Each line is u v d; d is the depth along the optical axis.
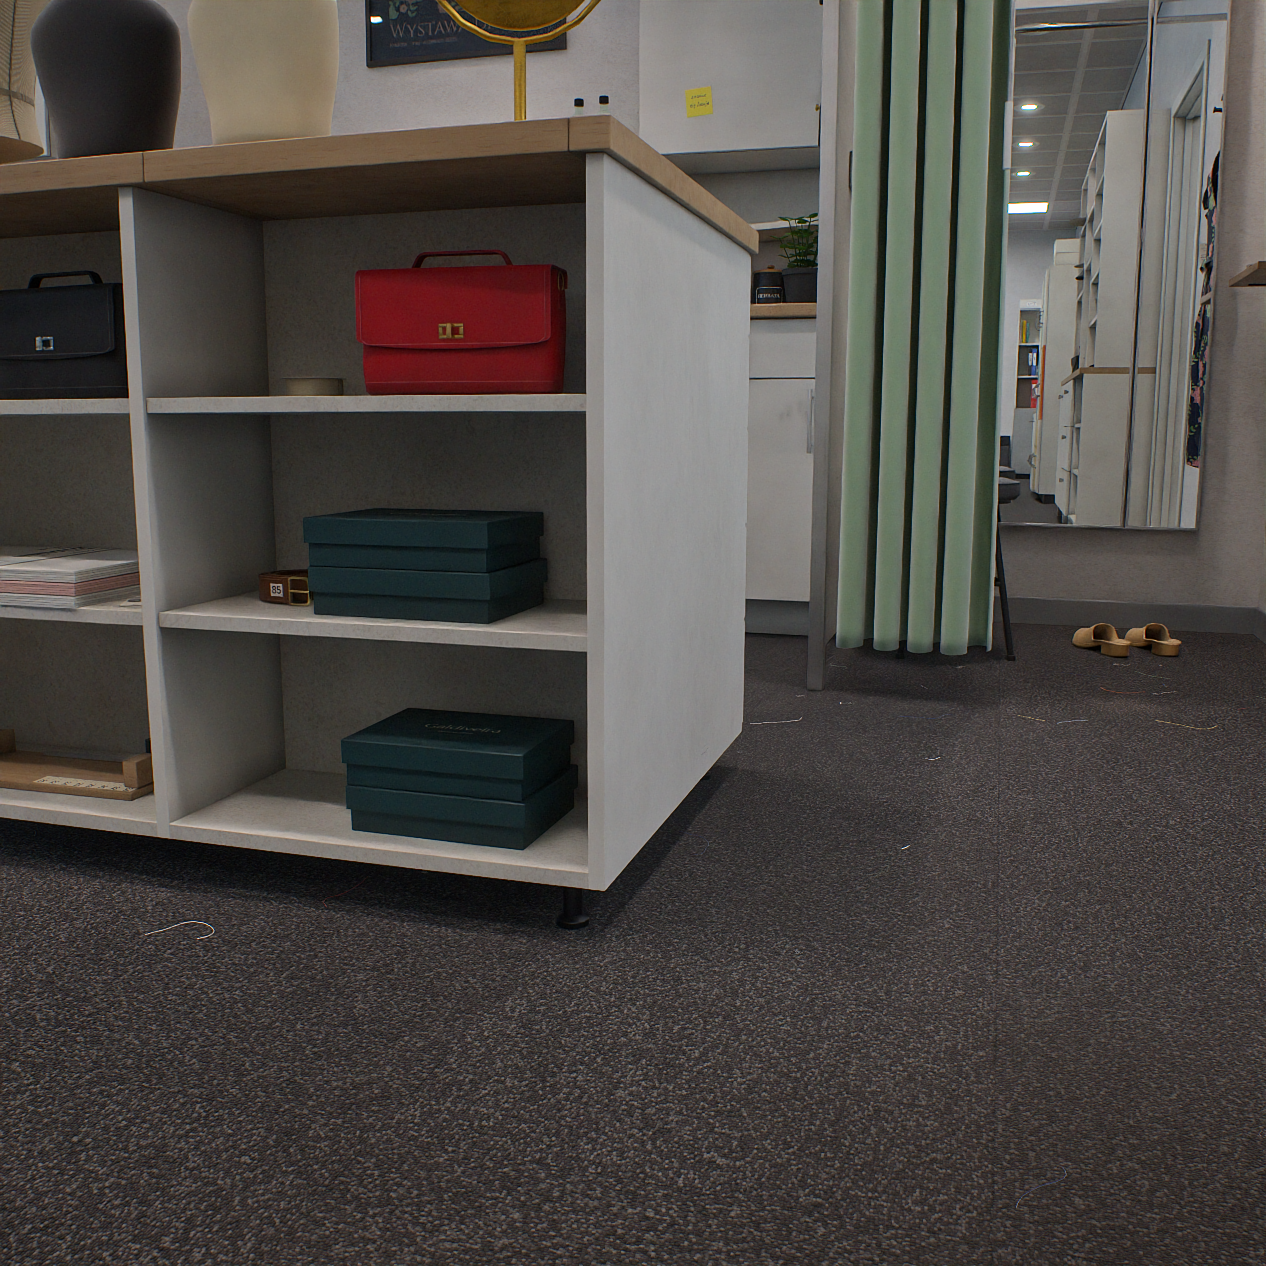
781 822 1.820
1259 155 3.301
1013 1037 1.174
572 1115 1.040
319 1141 0.997
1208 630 3.533
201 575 1.559
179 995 1.253
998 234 2.541
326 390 1.539
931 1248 0.867
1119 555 3.577
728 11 3.343
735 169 3.655
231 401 1.404
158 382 1.458
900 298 2.487
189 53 4.169
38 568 1.537
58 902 1.494
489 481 1.611
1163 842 1.729
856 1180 0.948
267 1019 1.204
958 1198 0.925
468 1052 1.145
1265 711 2.535
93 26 1.416
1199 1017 1.210
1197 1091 1.073
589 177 1.238
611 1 3.734
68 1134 0.999
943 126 2.407
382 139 1.285
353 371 1.642
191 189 1.418
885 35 2.536
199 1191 0.927
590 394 1.275
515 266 1.360
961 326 2.452
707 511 1.752
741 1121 1.031
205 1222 0.890
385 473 1.652
